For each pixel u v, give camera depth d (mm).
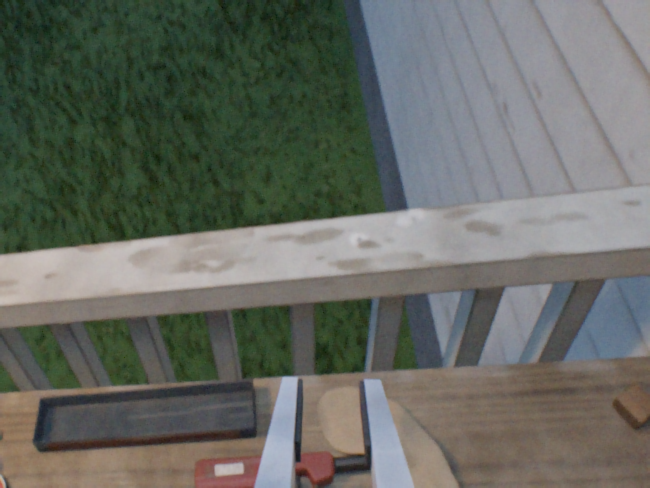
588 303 643
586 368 618
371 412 190
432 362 1778
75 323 767
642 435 571
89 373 824
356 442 623
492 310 663
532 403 610
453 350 746
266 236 660
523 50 967
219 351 761
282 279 622
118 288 665
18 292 696
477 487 577
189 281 648
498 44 1079
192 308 666
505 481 575
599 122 752
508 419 607
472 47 1221
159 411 698
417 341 2044
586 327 829
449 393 636
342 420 642
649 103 659
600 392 602
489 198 1169
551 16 863
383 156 2470
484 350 1245
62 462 691
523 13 965
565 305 649
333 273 612
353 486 604
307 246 639
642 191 585
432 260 594
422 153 1679
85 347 799
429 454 588
